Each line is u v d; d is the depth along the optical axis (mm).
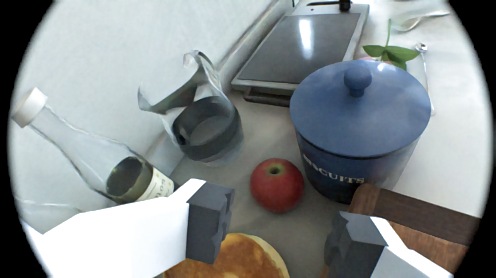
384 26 453
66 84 244
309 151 210
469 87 293
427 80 320
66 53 235
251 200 308
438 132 274
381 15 483
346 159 178
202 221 54
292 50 439
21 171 214
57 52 225
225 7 448
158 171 275
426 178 246
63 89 243
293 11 556
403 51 320
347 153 171
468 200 212
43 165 239
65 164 263
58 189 260
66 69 240
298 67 398
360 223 56
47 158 242
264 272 195
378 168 181
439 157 254
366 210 178
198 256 56
